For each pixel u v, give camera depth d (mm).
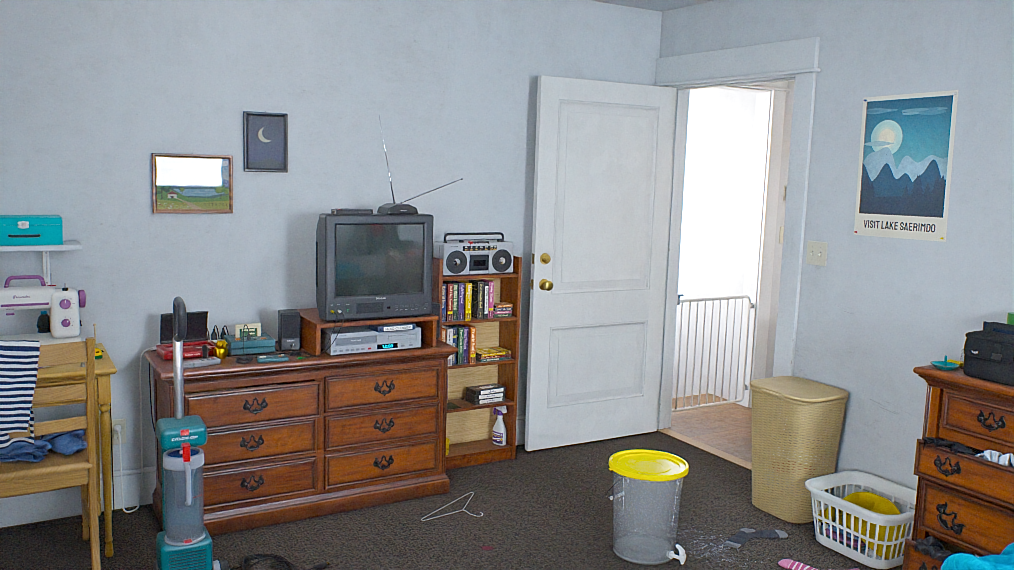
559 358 4785
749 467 4633
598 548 3595
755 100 5700
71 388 3046
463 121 4472
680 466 3512
